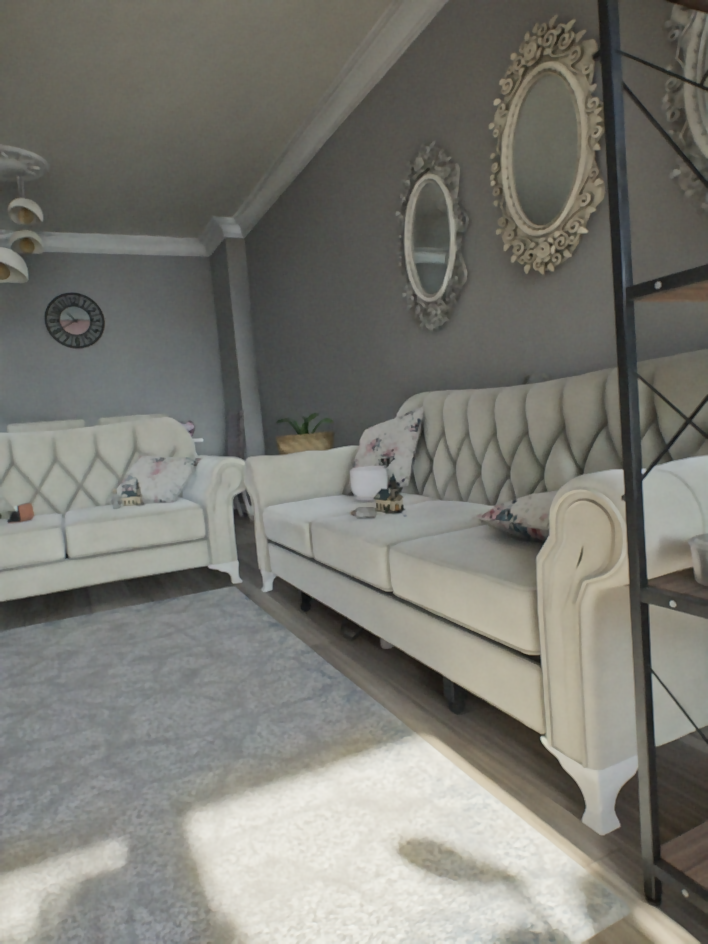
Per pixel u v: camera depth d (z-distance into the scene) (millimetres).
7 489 3385
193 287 6152
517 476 2237
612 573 1021
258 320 5600
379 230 3442
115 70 3184
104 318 5816
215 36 2983
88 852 1177
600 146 2053
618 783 1144
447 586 1473
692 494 1039
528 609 1234
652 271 1932
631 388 882
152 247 5941
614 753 1131
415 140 3024
